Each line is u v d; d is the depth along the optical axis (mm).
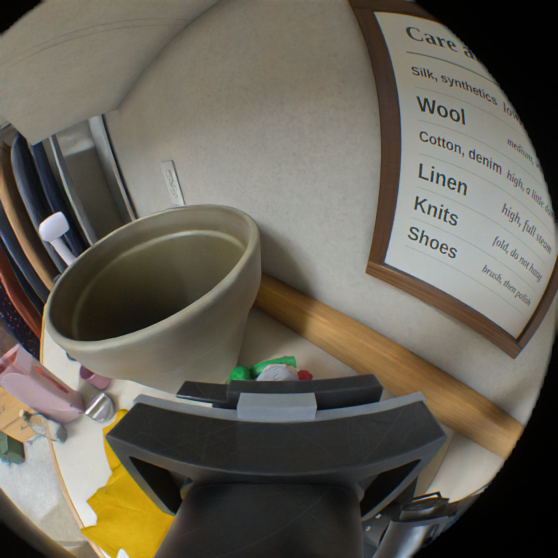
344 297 248
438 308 127
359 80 92
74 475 156
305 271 285
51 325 132
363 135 126
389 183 124
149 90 305
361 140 131
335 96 120
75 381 313
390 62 53
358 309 237
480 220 66
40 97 152
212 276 325
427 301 136
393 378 192
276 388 58
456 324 119
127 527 94
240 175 281
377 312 212
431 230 114
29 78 82
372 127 115
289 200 241
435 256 120
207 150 301
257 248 166
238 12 92
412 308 167
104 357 111
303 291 310
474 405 78
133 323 306
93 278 256
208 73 193
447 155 70
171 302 356
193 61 190
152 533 92
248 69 156
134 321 309
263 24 96
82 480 153
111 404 264
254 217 310
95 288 254
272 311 357
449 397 114
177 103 277
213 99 222
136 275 314
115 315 277
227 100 209
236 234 253
